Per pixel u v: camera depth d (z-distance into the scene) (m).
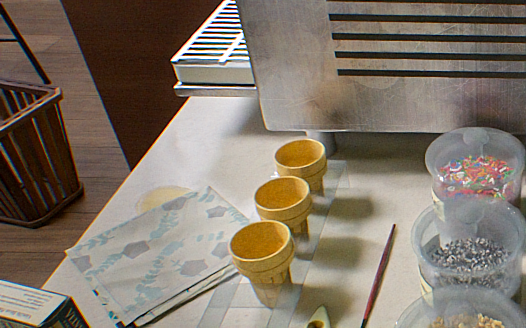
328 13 0.694
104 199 2.151
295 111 0.765
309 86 0.746
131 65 1.359
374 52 0.720
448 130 0.783
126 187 0.790
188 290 0.656
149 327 0.623
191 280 0.665
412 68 0.733
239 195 0.783
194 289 0.657
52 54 2.947
